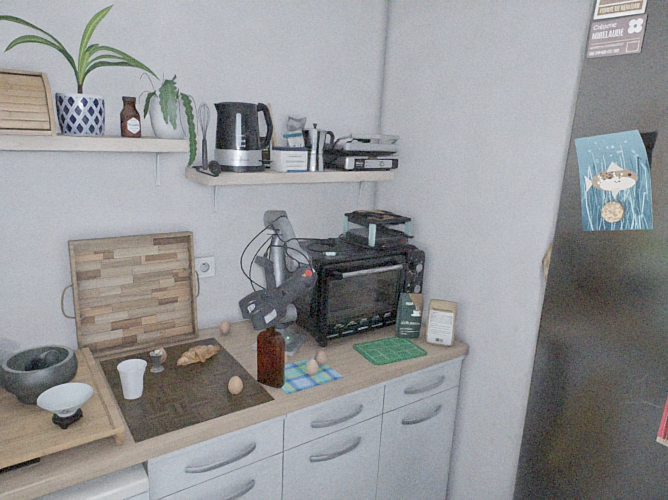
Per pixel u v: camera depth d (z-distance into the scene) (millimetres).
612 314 775
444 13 1835
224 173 1603
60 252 1585
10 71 1292
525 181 1623
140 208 1694
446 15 1828
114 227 1660
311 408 1507
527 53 1574
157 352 1597
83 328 1644
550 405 881
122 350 1694
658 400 733
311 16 1893
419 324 1909
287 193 2010
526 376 1695
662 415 731
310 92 1965
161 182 1714
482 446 1890
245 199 1909
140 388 1421
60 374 1268
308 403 1489
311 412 1524
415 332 1913
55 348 1372
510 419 1769
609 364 787
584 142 771
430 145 1957
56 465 1145
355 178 1909
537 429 909
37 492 1095
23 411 1257
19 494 1075
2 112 1216
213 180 1585
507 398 1770
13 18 1280
